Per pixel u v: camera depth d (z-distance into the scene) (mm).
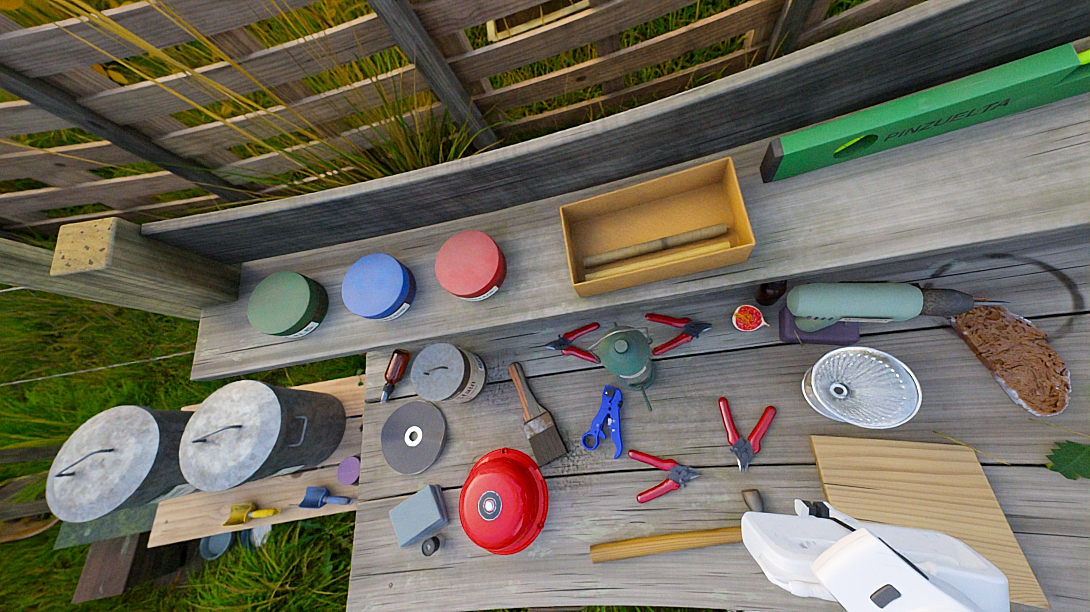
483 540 787
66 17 2757
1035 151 470
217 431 1149
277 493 1409
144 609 1929
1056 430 705
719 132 494
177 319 2317
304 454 1283
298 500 1385
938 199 477
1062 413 708
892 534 519
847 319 635
